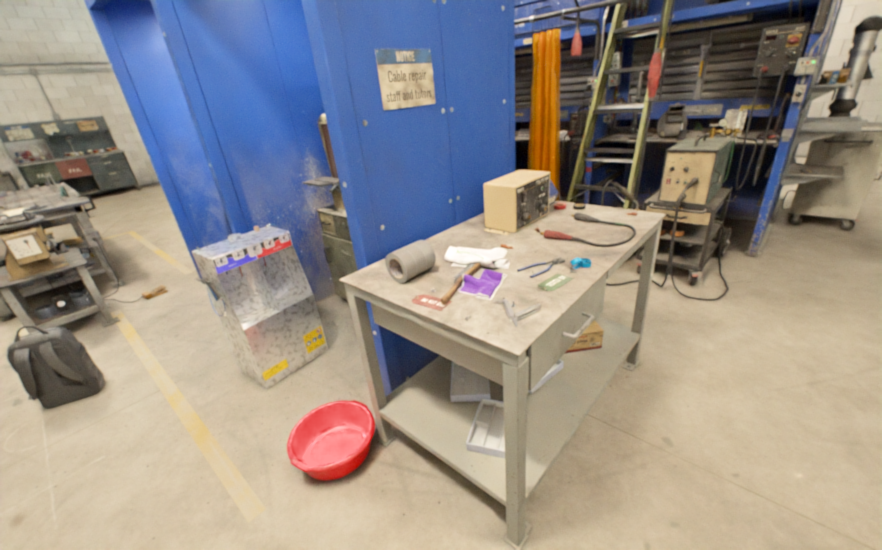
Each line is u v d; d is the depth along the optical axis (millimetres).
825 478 1502
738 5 2711
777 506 1425
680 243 3202
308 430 1862
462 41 1736
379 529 1477
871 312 2415
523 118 4701
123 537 1538
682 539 1354
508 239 1689
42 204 3585
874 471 1510
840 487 1466
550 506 1499
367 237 1586
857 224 3638
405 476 1671
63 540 1549
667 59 3584
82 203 3531
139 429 2064
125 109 8855
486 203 1788
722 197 2829
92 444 1997
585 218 1783
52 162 7724
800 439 1664
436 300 1255
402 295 1310
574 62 4092
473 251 1598
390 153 1584
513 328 1077
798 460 1579
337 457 1786
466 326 1106
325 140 2632
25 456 1964
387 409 1737
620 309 2695
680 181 2703
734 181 3934
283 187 2754
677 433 1745
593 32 3369
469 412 1679
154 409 2195
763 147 2884
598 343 1975
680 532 1374
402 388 1852
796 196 3635
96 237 3654
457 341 1207
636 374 2106
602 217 1839
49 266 2866
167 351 2723
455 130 1841
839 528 1341
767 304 2592
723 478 1538
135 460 1879
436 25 1604
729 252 3345
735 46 3214
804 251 3238
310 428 1872
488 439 1530
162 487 1729
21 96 7660
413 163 1691
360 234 1559
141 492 1716
